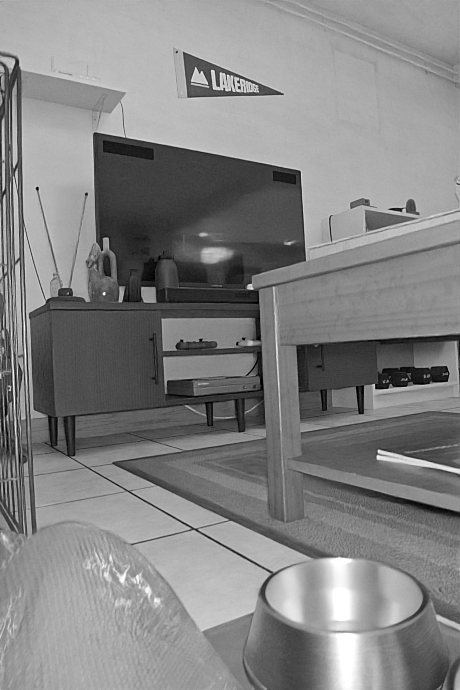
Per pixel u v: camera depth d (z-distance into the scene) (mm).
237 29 2438
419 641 396
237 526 858
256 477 1164
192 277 1989
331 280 736
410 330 620
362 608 515
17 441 528
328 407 2581
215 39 2367
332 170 2726
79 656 222
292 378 855
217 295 1831
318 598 526
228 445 1608
